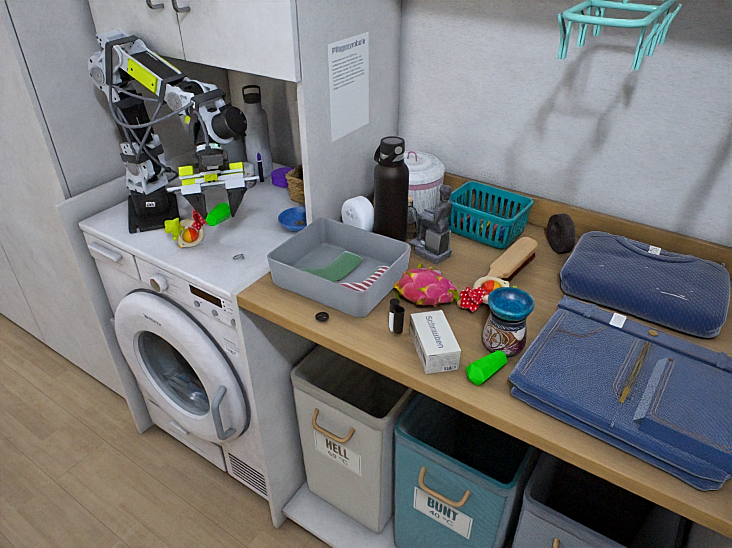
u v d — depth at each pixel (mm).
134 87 1304
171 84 1231
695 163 1097
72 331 1923
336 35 1118
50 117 1339
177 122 1615
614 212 1239
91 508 1665
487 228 1302
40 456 1820
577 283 1074
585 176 1237
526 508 1089
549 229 1257
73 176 1438
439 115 1371
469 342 994
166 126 1587
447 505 1246
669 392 815
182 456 1824
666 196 1159
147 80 1181
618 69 1093
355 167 1341
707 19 972
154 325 1378
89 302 1575
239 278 1219
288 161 1752
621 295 1038
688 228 1165
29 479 1747
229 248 1322
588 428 813
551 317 994
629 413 804
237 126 1163
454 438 1689
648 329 951
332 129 1210
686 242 1162
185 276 1241
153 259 1290
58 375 2130
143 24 1231
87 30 1346
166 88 1172
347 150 1287
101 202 1488
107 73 1220
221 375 1331
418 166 1303
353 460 1387
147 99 1202
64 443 1864
